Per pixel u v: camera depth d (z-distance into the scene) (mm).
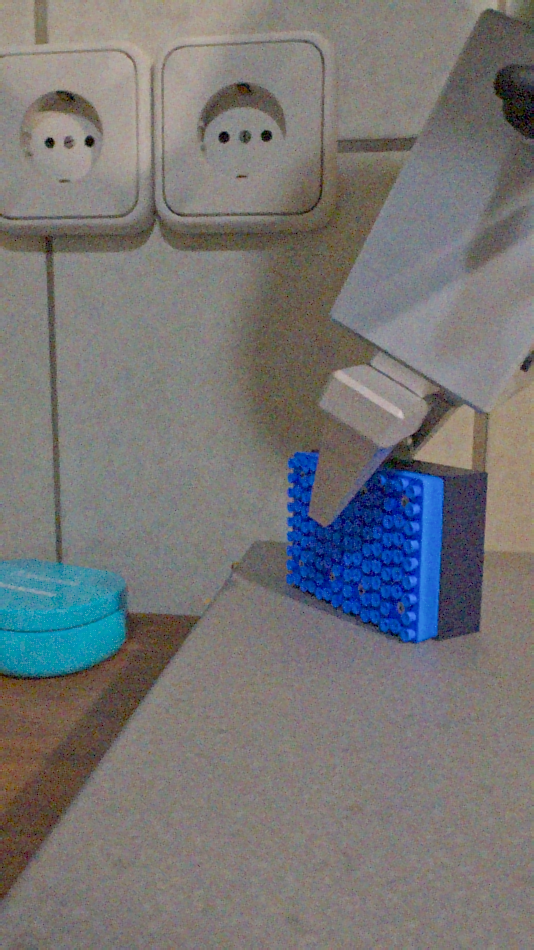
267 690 196
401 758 163
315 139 324
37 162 353
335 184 334
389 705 188
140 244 356
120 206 340
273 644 227
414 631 228
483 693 195
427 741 171
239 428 362
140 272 357
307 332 350
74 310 365
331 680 203
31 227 349
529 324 192
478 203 191
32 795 219
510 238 189
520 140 183
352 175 337
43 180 344
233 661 215
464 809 145
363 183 337
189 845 134
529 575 302
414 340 206
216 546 372
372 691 196
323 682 201
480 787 153
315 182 327
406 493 223
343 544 257
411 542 222
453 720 181
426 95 327
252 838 136
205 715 182
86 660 300
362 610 245
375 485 238
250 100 335
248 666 211
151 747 167
